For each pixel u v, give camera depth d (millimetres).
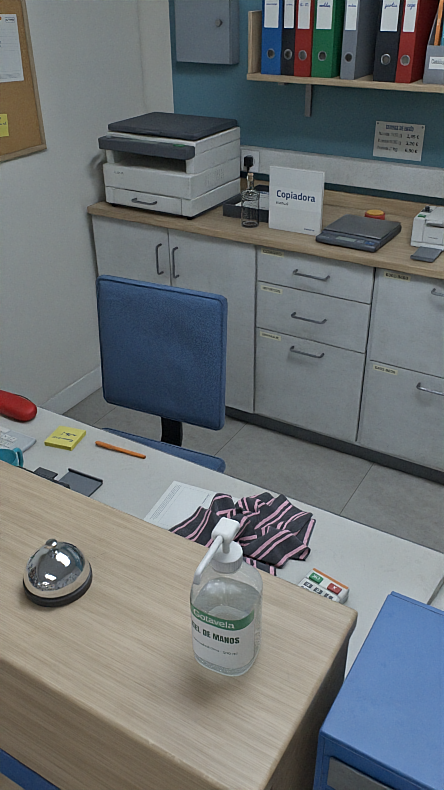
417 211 2701
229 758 681
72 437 1703
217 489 1545
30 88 2529
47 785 1064
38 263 2814
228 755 683
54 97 2657
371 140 2679
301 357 2715
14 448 1548
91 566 902
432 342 2397
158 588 869
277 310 2670
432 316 2352
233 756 682
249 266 2643
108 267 3027
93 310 3197
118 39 2876
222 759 680
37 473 1429
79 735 919
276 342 2744
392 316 2430
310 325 2624
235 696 739
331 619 824
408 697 768
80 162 2872
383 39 2219
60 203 2833
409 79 2235
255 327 2782
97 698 738
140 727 709
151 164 2787
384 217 2693
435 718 747
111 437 1721
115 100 2956
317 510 1481
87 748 925
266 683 752
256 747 690
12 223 2640
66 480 1562
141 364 2095
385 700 766
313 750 858
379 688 778
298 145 2842
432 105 2508
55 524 971
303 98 2741
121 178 2787
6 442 1682
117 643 798
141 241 2862
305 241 2498
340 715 751
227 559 698
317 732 850
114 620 827
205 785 668
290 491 2693
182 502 1507
